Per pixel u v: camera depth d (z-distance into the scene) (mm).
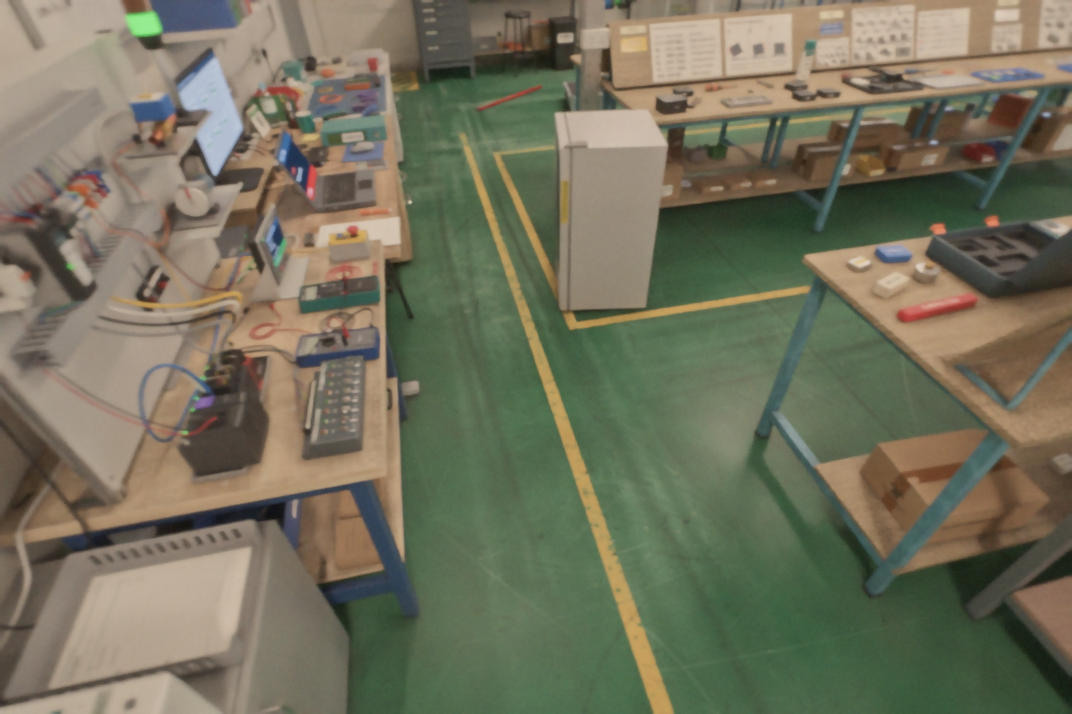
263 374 1311
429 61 6118
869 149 3923
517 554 1820
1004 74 3083
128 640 958
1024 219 3436
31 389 878
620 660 1562
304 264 1721
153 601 1010
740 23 3074
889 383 2371
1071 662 1350
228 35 2123
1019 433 1128
